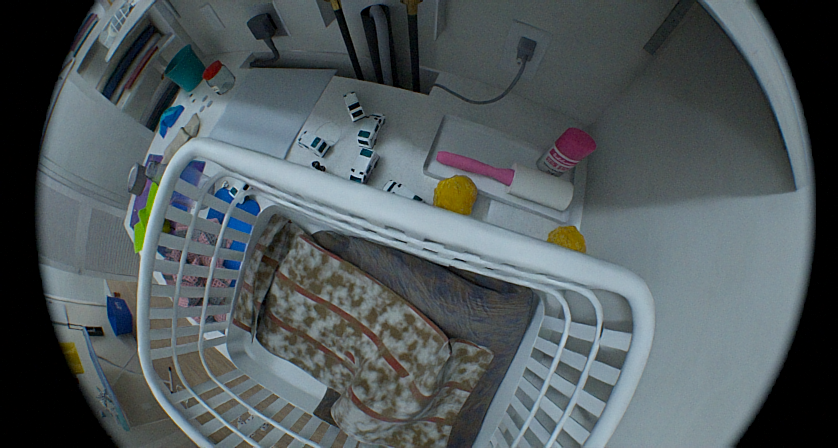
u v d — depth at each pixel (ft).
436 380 0.774
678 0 0.290
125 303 3.373
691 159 0.469
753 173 0.179
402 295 1.041
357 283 1.076
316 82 1.458
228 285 1.090
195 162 1.333
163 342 3.335
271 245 1.096
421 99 1.407
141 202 1.259
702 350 0.236
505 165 1.283
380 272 1.063
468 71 1.402
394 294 1.045
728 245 0.265
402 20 1.128
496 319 0.837
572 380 0.729
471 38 1.135
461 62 1.346
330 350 1.002
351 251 1.115
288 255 1.067
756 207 0.167
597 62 0.905
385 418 0.762
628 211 0.816
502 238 0.453
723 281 0.253
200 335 0.706
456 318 0.919
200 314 0.726
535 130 1.358
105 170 1.560
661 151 0.646
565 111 1.370
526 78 1.249
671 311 0.422
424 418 0.854
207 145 0.515
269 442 0.507
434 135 1.342
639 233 0.708
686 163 0.495
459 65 1.377
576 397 0.516
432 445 0.777
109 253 1.644
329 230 1.187
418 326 0.985
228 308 0.921
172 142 1.405
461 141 1.318
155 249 0.483
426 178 1.278
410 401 0.760
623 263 0.755
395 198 0.479
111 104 0.671
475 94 1.419
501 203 1.244
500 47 1.123
